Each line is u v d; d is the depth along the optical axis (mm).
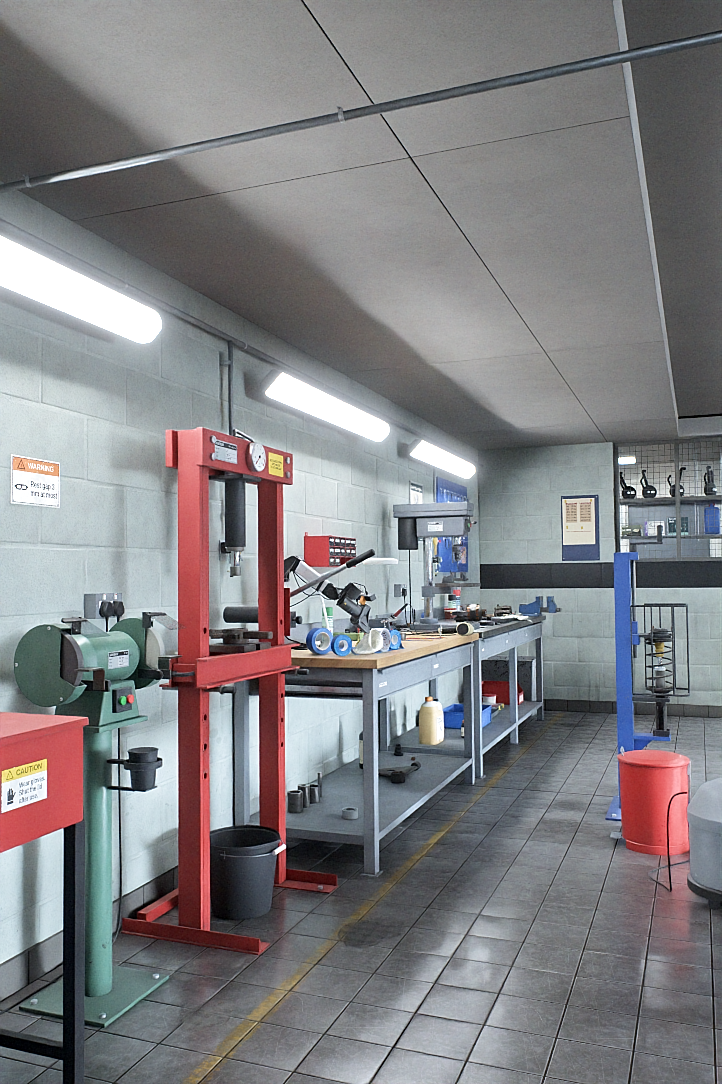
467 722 5259
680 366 5895
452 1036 2377
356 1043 2346
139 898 3239
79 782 2106
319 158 2555
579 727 7214
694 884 3290
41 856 2777
